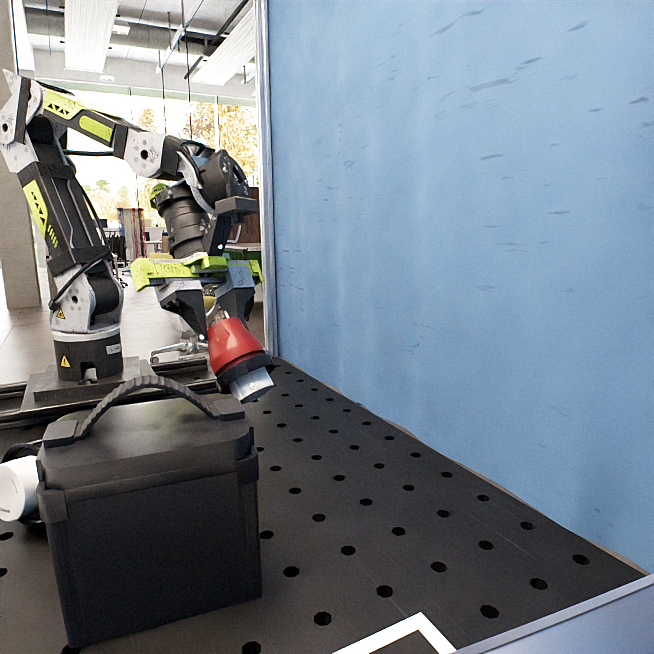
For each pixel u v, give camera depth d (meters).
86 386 0.656
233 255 6.998
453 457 0.521
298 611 0.315
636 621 0.176
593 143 0.343
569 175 0.365
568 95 0.358
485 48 0.422
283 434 0.593
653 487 0.335
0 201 6.564
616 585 0.330
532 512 0.422
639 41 0.305
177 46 12.683
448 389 0.515
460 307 0.487
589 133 0.345
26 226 6.775
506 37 0.402
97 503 0.274
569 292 0.375
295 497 0.453
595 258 0.351
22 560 0.363
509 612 0.310
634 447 0.345
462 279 0.480
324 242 0.738
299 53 0.743
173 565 0.299
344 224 0.674
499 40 0.408
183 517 0.295
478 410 0.483
